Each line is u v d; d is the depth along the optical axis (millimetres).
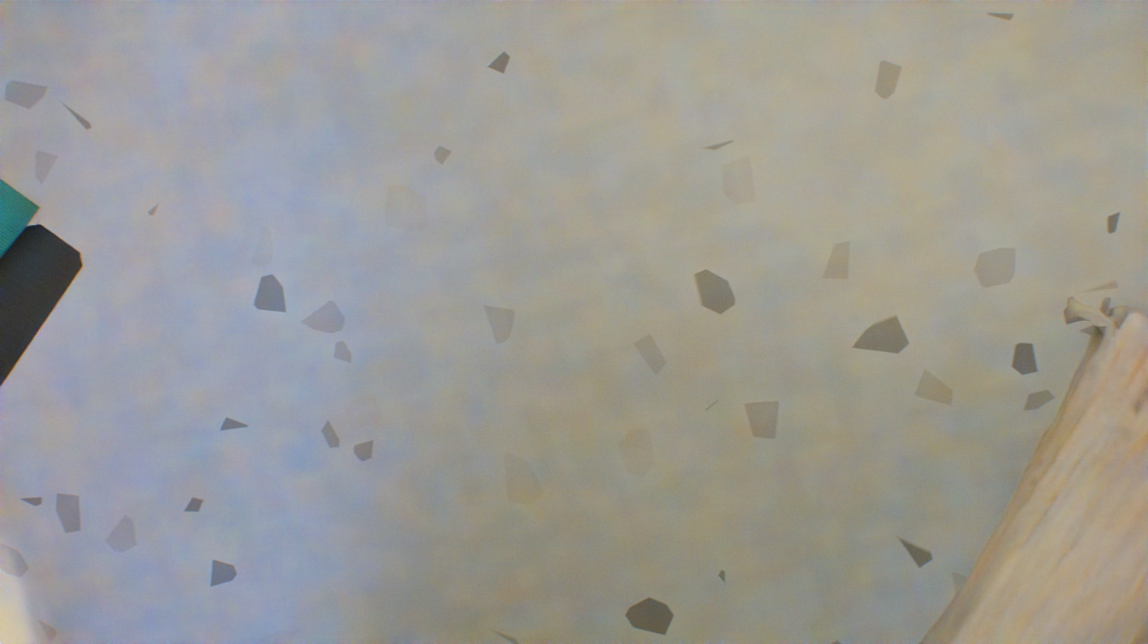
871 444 98
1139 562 84
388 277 100
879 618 100
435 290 100
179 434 103
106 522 105
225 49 98
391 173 99
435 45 97
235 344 102
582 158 97
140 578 105
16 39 100
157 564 105
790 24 94
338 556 103
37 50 100
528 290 99
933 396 97
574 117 97
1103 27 92
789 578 100
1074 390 86
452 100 97
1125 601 83
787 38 94
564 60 96
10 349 71
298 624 105
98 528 105
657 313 98
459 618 103
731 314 97
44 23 100
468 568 102
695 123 96
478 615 103
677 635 101
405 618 104
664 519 100
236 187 100
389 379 101
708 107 96
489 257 99
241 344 102
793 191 96
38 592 106
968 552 98
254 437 103
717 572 100
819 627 100
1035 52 93
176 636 106
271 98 99
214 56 99
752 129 95
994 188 94
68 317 103
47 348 103
